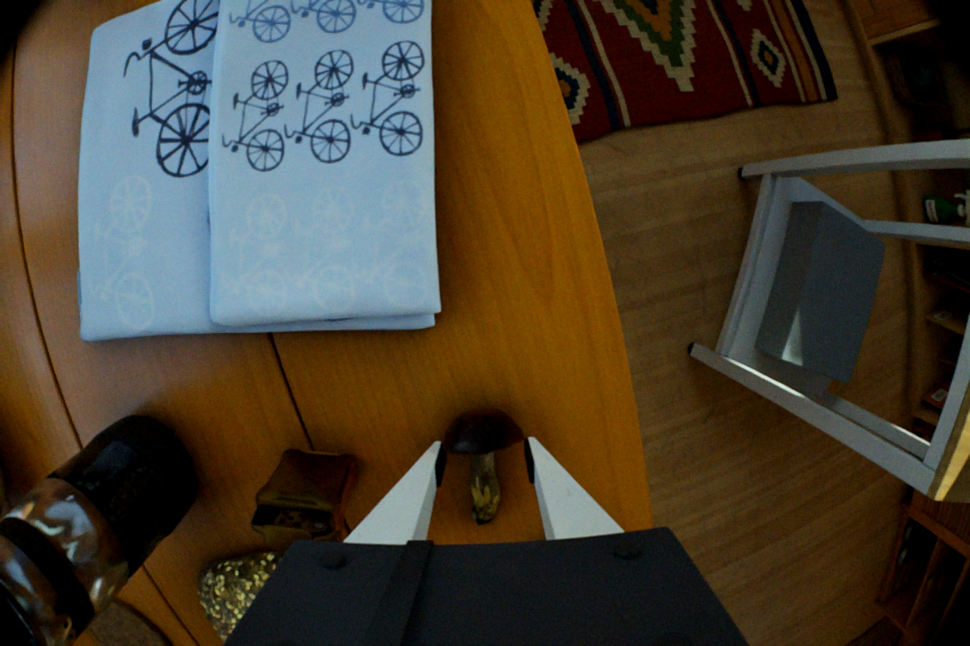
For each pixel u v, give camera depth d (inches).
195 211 7.78
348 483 8.24
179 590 9.52
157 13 6.81
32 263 7.74
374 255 7.87
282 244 7.75
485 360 8.99
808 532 46.85
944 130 31.97
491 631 2.94
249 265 7.73
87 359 8.30
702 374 41.33
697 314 40.25
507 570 3.73
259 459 9.01
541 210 8.58
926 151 16.90
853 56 36.58
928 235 26.39
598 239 8.75
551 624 2.97
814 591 49.59
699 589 3.11
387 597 3.07
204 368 8.59
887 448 17.29
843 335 31.28
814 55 36.16
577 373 9.18
